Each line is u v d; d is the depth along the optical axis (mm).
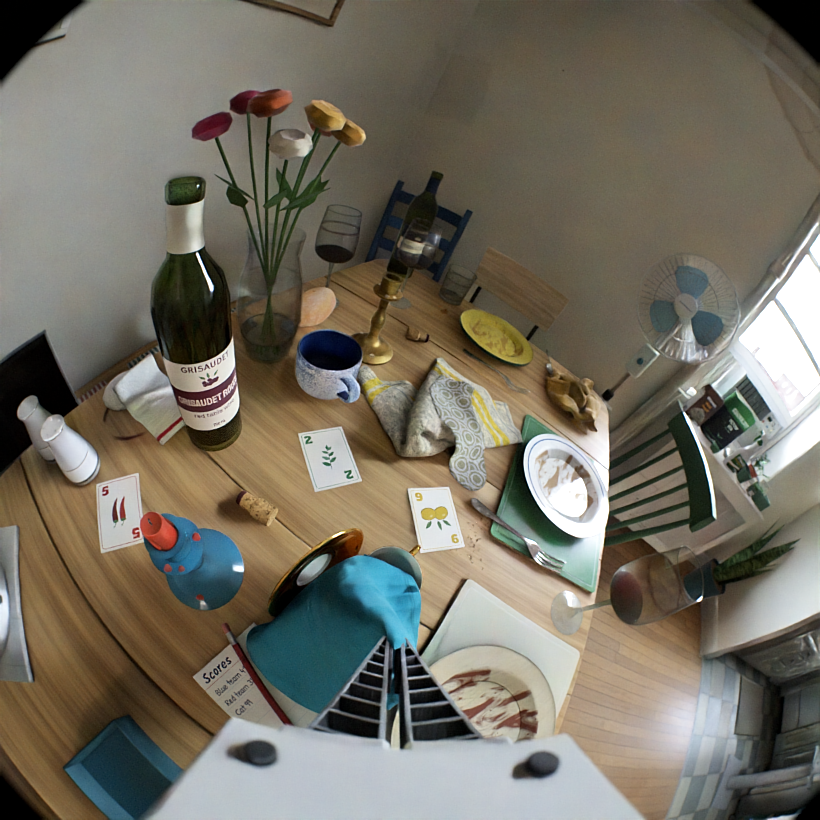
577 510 475
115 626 173
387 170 1132
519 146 928
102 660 144
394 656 114
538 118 809
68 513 204
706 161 564
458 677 259
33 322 317
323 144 760
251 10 190
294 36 334
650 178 753
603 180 863
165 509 270
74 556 185
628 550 1508
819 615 508
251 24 231
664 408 1244
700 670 1093
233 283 898
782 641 839
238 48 276
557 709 266
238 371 417
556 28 460
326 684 167
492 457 496
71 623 145
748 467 1041
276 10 226
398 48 565
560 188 973
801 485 913
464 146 1022
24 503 170
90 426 270
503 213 1156
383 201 1294
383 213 1371
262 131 552
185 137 392
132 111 228
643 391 1303
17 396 292
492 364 670
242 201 251
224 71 312
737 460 974
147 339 701
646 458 1251
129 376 313
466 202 1196
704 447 1033
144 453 291
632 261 1006
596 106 663
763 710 866
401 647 117
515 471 487
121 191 356
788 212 434
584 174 886
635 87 518
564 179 940
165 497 277
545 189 1005
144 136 303
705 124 459
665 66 371
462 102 879
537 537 423
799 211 389
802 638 701
